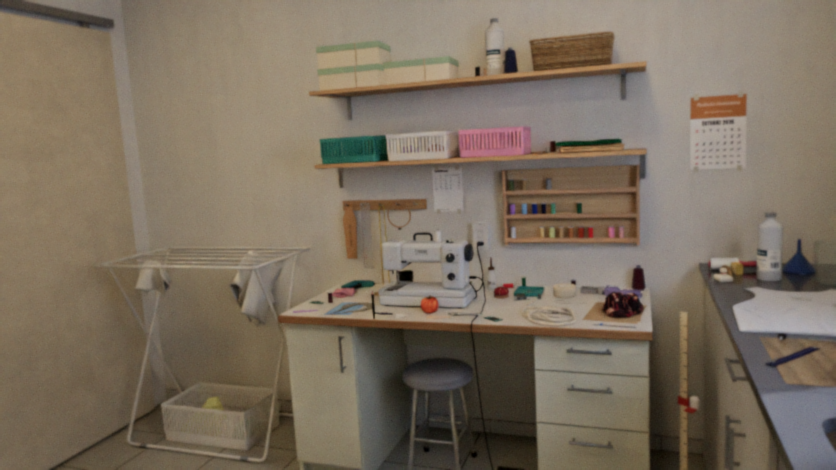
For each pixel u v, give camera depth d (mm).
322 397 2677
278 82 3206
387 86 2761
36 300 2903
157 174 3542
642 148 2639
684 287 2715
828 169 2473
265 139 3281
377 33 2994
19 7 2825
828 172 2475
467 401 3130
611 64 2448
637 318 2321
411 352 3190
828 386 1352
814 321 1786
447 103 2934
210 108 3362
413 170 3039
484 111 2883
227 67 3290
